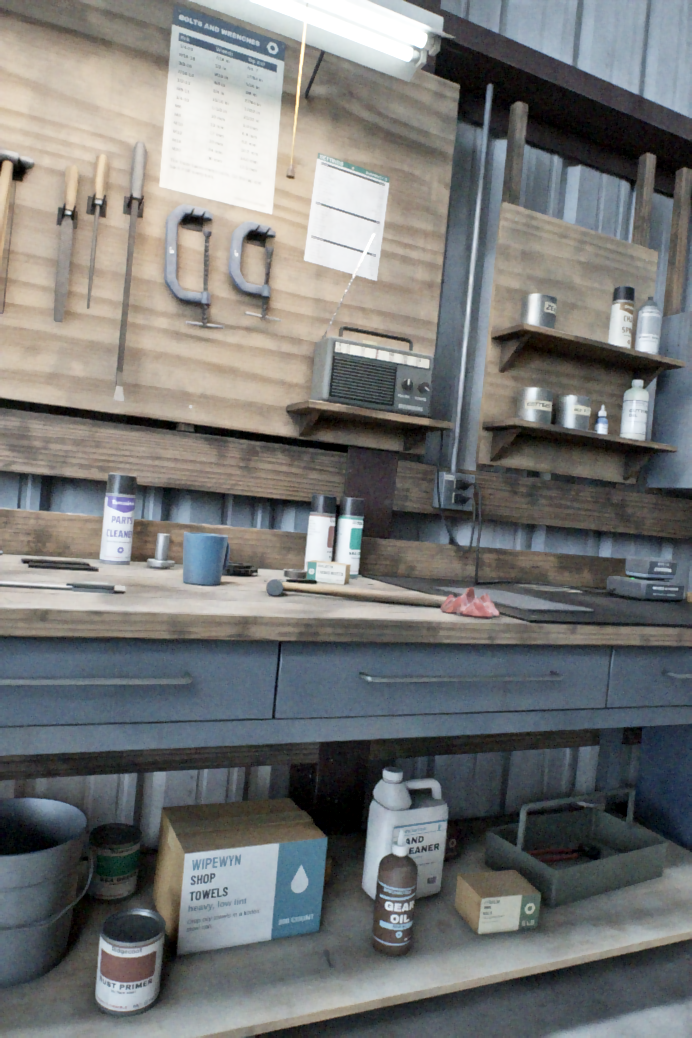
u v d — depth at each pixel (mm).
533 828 2007
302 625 1143
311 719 1201
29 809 1477
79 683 1012
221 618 1089
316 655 1193
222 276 1832
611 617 1488
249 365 1872
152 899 1595
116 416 1955
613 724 1473
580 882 1763
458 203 2351
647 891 1844
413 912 1491
